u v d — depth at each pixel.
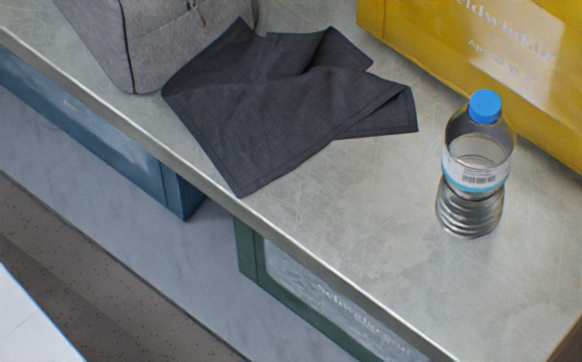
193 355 2.291
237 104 1.604
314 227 1.577
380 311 1.551
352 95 1.628
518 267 1.555
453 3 1.501
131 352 2.294
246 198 1.592
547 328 1.528
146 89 1.631
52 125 2.295
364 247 1.567
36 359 1.506
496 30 1.486
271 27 1.675
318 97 1.621
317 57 1.658
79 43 1.672
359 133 1.619
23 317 1.524
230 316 2.166
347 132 1.620
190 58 1.621
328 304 2.035
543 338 1.524
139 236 2.219
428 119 1.626
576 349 1.829
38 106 2.267
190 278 2.191
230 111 1.607
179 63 1.618
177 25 1.573
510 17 1.453
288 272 2.046
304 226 1.578
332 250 1.567
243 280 2.188
